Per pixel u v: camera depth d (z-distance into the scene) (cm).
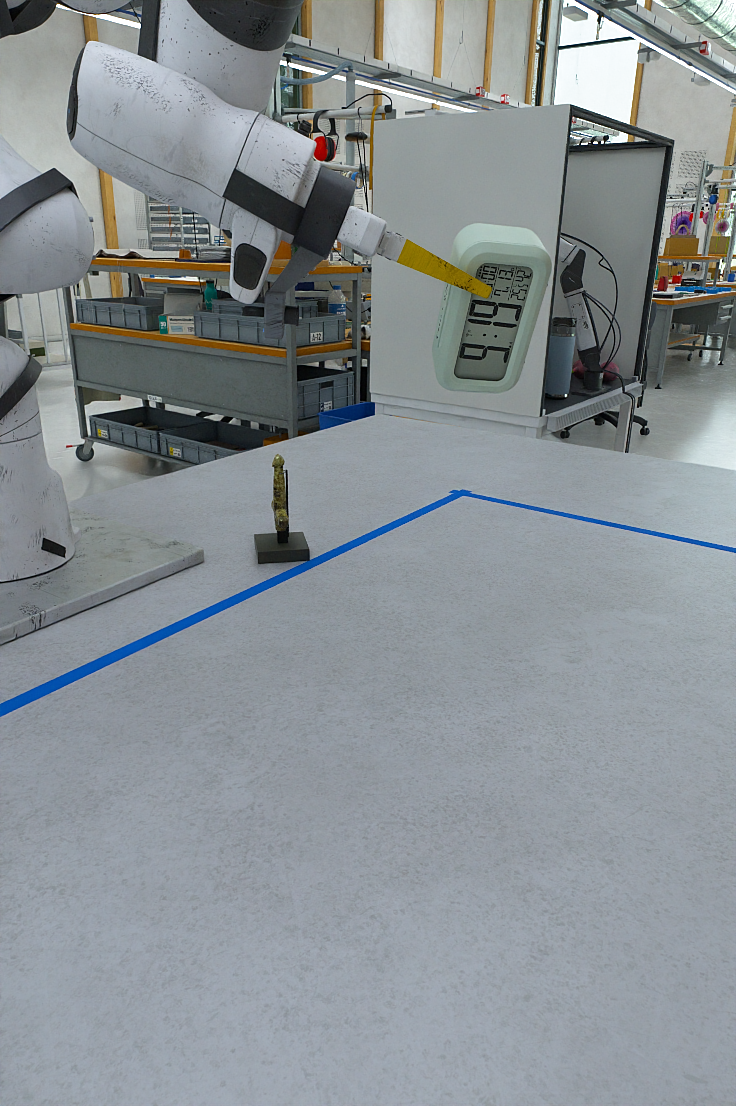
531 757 57.2
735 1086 35.1
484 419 238.5
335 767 55.8
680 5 910.2
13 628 72.1
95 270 390.4
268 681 66.5
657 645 73.6
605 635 75.3
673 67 1551.8
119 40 921.8
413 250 58.9
